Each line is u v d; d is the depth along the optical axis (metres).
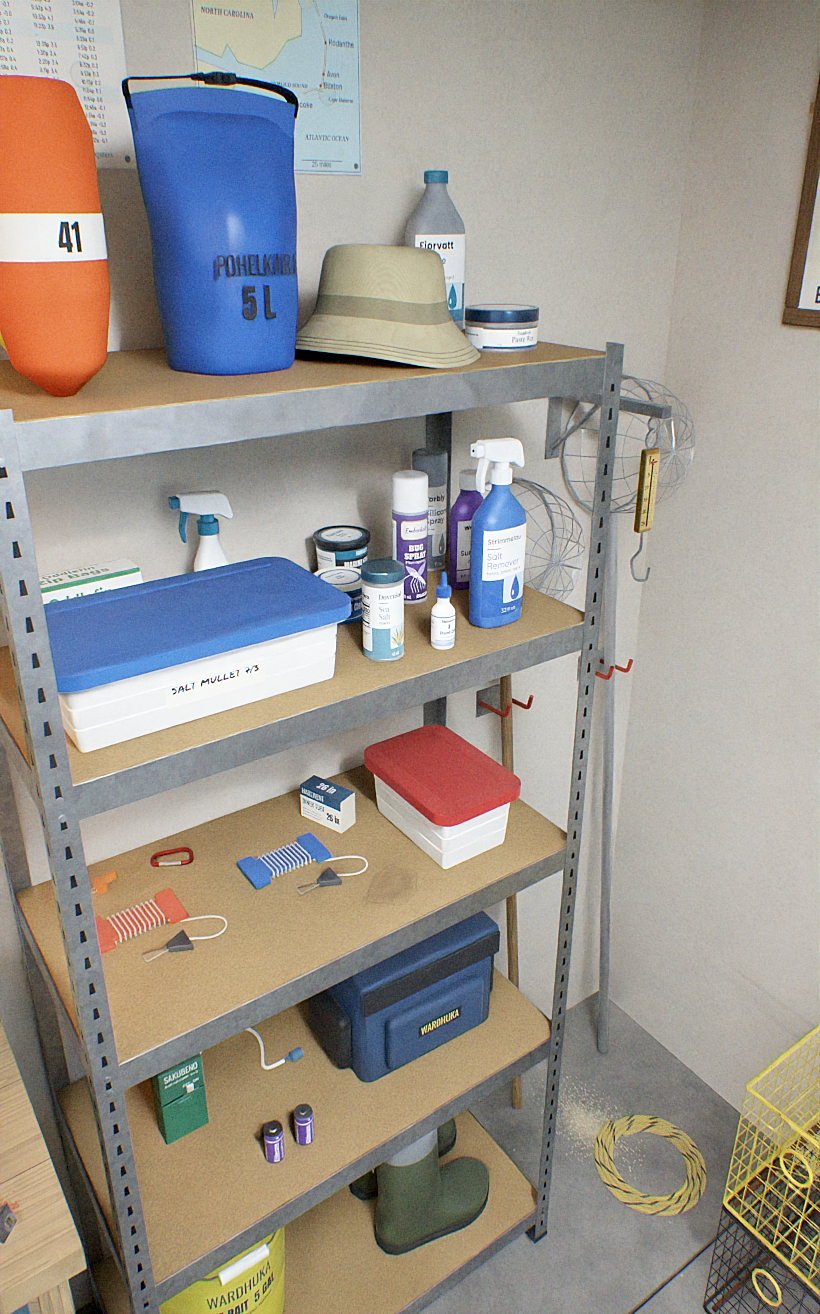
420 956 1.724
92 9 1.215
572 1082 2.473
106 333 1.021
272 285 1.145
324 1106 1.709
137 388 1.082
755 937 2.216
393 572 1.316
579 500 2.002
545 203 1.735
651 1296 1.998
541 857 1.644
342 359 1.295
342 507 1.693
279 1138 1.589
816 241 1.705
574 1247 2.080
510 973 2.252
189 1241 1.485
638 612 2.292
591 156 1.761
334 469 1.658
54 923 1.489
